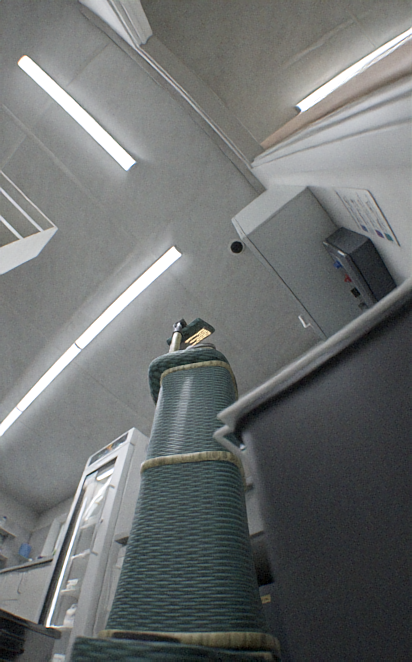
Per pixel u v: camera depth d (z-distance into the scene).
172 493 0.656
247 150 1.533
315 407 0.292
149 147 1.770
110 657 0.236
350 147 0.438
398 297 0.297
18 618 0.696
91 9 1.224
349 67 1.493
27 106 1.579
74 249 2.077
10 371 2.587
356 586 0.152
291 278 1.083
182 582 0.461
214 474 0.690
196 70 1.538
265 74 1.548
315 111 0.678
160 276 2.187
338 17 1.326
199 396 0.966
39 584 1.467
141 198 1.927
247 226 1.102
